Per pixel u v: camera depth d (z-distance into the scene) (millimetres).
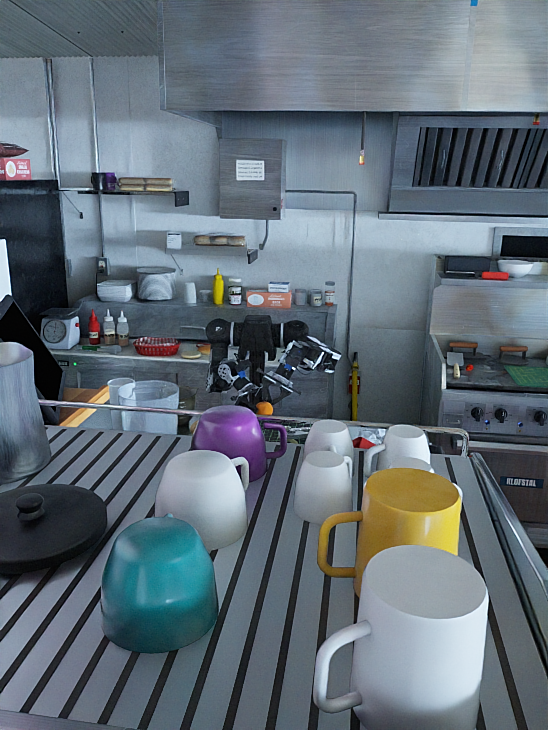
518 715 390
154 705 393
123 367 3076
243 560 543
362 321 3673
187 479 552
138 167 3594
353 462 697
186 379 3071
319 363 2239
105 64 3452
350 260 3578
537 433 2676
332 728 380
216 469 567
